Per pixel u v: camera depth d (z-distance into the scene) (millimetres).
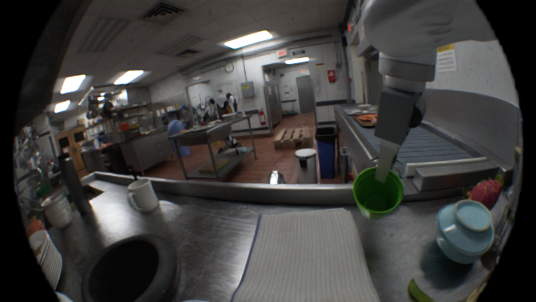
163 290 195
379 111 186
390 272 193
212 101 3666
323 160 2138
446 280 127
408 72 145
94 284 176
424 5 71
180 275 250
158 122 6061
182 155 4589
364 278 186
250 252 284
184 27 2436
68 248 257
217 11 2200
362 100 3336
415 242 224
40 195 665
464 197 249
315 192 399
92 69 2389
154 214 453
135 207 428
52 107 2695
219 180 2227
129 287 283
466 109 446
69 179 410
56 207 319
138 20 1684
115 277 258
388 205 264
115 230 375
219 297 209
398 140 180
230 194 486
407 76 148
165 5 1604
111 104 3293
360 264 210
